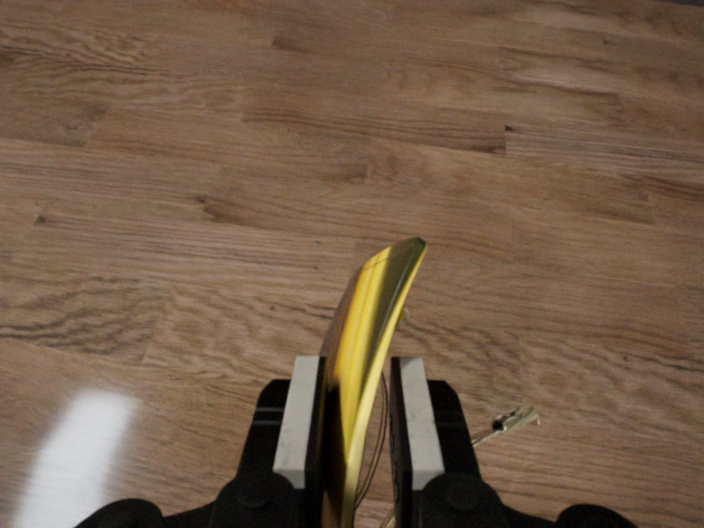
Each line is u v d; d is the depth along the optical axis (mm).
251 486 77
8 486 248
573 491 261
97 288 317
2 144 386
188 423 271
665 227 373
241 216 357
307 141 406
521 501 257
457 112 438
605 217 375
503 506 81
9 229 340
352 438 100
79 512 243
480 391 291
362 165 393
